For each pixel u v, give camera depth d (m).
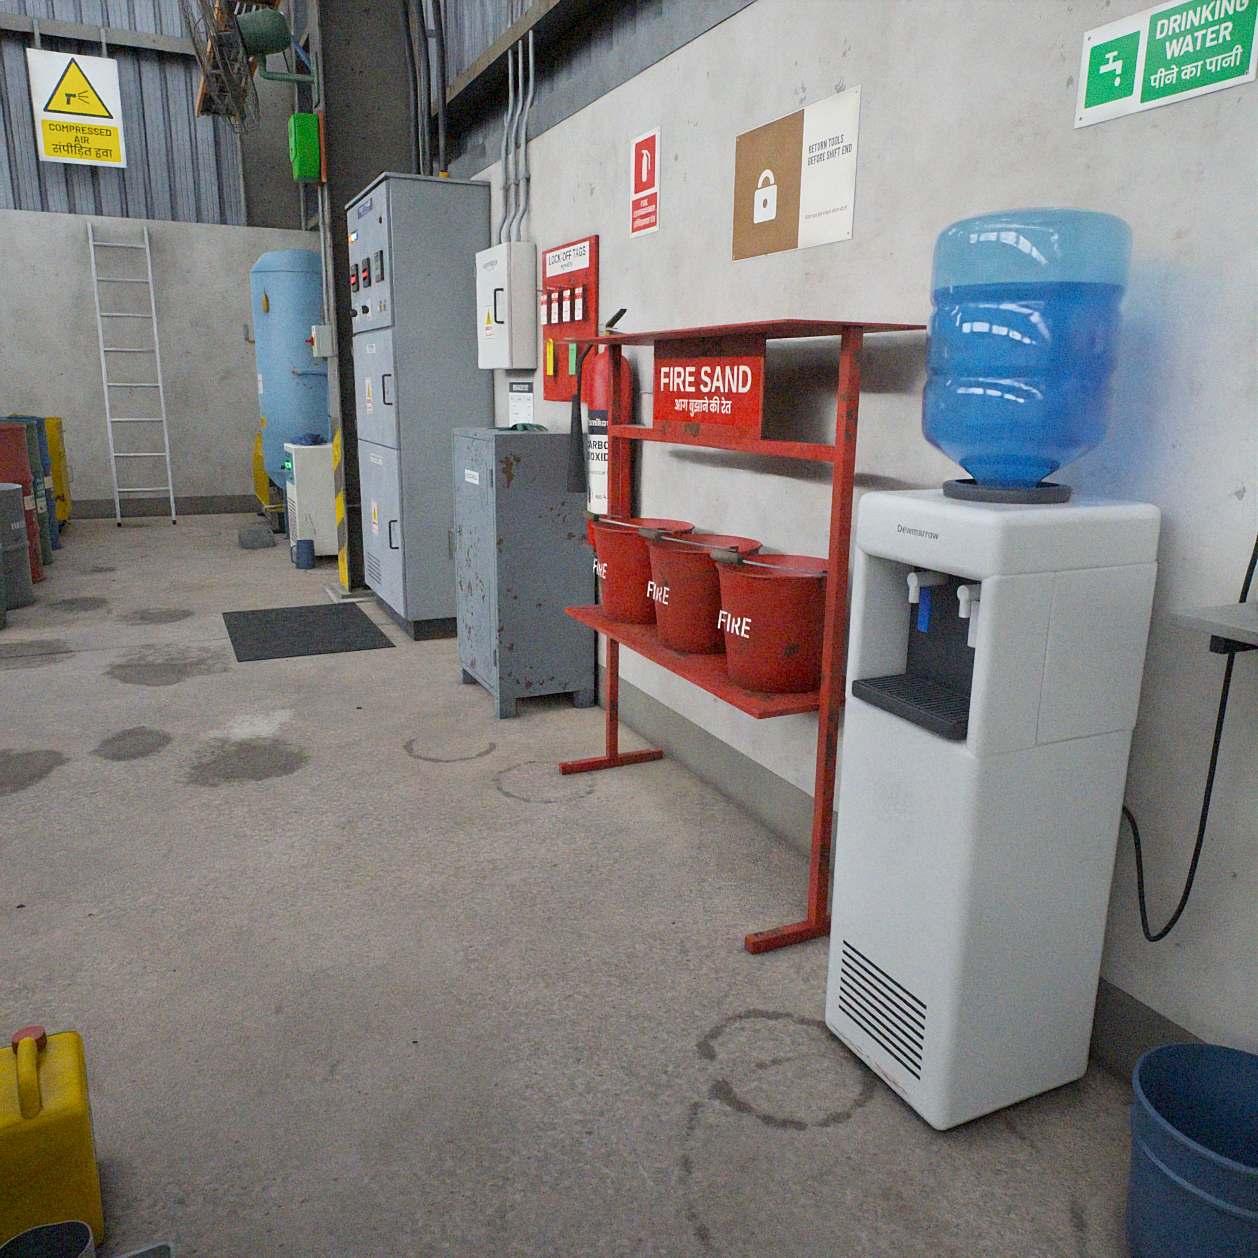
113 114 8.081
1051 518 1.373
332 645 4.446
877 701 1.575
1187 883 1.507
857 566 1.615
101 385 8.244
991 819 1.449
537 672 3.532
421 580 4.490
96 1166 1.363
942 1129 1.563
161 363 8.394
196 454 8.657
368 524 5.052
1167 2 1.460
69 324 8.058
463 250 4.256
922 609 1.587
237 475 8.833
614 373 2.804
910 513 1.485
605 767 3.071
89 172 8.300
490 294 3.997
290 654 4.300
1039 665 1.422
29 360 7.996
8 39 7.889
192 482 8.692
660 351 2.526
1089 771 1.518
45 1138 1.285
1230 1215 1.211
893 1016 1.629
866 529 1.580
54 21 7.811
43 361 8.038
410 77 4.648
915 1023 1.580
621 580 2.674
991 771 1.427
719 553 2.070
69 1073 1.356
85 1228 1.181
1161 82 1.479
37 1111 1.282
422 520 4.433
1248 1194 1.195
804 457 2.011
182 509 8.704
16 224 7.768
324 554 6.474
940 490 1.625
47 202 8.239
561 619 3.526
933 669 1.627
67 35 7.865
